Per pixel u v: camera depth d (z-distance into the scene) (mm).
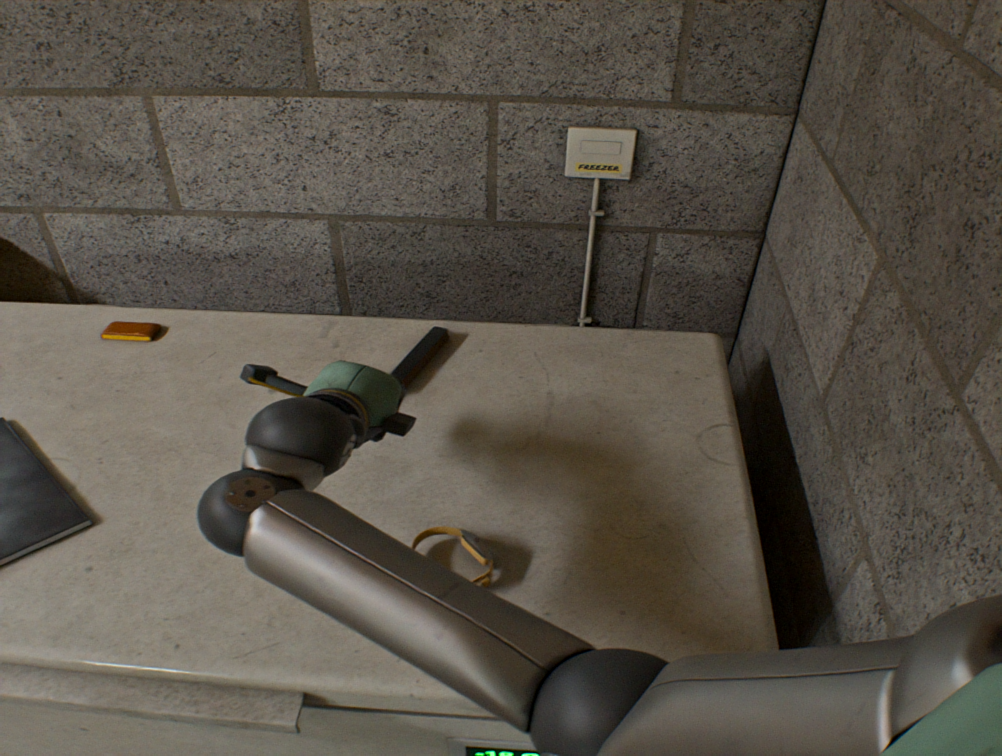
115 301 1421
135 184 1244
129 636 716
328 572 536
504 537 821
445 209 1248
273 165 1208
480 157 1180
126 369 1029
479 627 511
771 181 1177
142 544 802
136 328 1080
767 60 1047
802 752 321
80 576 767
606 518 844
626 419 969
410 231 1280
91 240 1326
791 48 1033
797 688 340
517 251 1295
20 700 690
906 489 681
